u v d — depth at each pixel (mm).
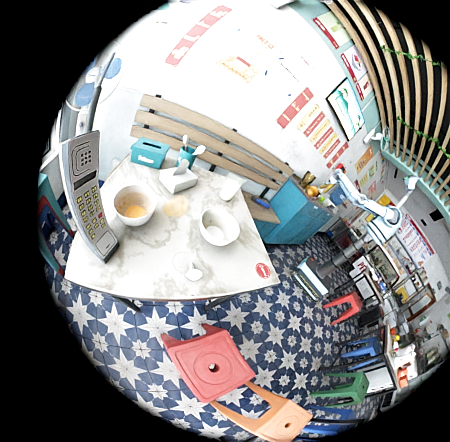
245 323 789
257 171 1302
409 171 1349
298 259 1949
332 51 460
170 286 191
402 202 944
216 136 883
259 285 341
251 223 545
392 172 2541
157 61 223
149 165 345
